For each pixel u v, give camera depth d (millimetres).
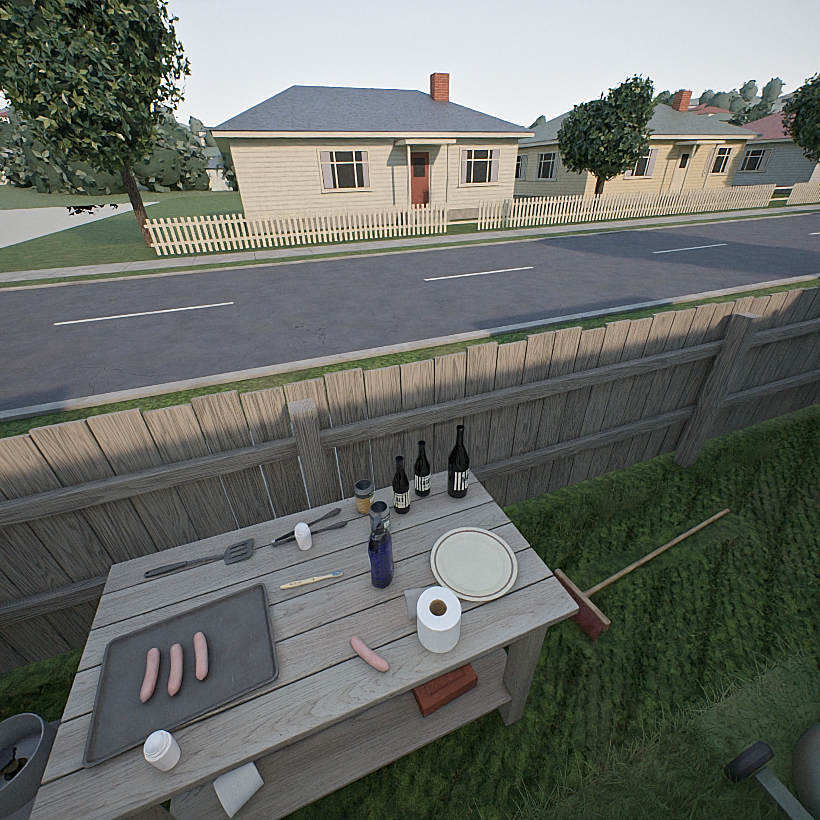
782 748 1351
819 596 1827
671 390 2351
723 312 2169
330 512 1335
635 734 1401
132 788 758
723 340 2278
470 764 1342
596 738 1394
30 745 1114
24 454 1229
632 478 2554
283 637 1000
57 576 1474
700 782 1265
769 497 2377
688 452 2567
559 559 2038
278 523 1330
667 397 2372
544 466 2256
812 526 2179
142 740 810
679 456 2634
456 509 1364
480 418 1881
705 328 2179
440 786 1296
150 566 1195
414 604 1013
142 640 1001
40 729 1152
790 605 1794
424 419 1698
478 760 1350
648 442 2542
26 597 1467
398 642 981
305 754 1202
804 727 1390
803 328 2472
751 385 2669
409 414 1668
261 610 1062
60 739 828
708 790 1218
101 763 792
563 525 2159
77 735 833
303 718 849
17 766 1058
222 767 782
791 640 1662
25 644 1567
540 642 1155
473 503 1387
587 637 1695
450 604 958
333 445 1589
